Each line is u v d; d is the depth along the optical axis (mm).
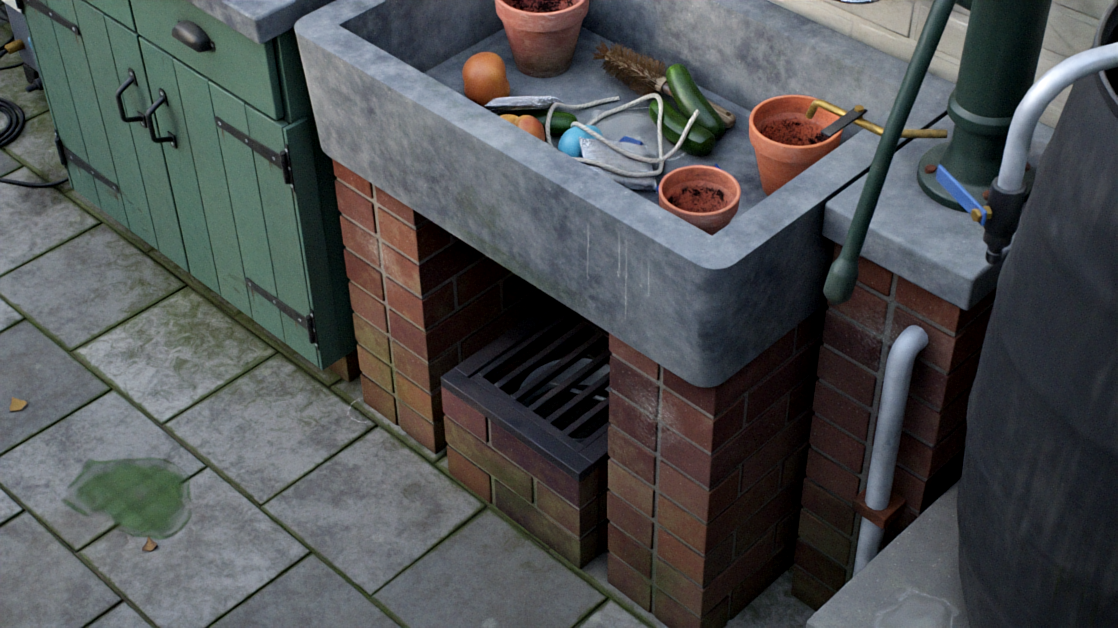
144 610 2875
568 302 2488
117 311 3455
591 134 2598
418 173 2604
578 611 2854
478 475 3013
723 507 2589
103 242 3622
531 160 2377
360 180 2813
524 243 2488
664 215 2277
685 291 2252
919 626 2301
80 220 3682
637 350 2425
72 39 3219
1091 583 1889
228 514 3032
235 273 3231
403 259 2844
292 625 2844
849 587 2351
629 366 2517
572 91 2806
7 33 4250
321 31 2640
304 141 2840
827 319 2441
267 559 2952
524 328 3020
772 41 2637
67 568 2948
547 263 2471
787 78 2650
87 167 3482
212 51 2840
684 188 2476
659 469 2601
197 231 3259
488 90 2722
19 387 3290
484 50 2904
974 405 2051
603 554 2946
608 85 2817
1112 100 1661
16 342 3389
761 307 2332
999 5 2094
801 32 2613
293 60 2746
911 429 2432
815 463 2636
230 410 3231
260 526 3009
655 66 2745
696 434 2472
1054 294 1786
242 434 3182
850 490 2607
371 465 3115
